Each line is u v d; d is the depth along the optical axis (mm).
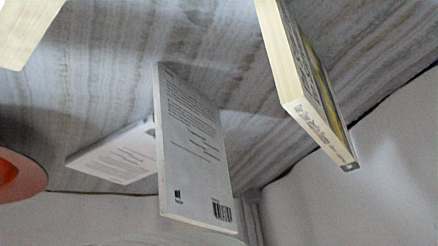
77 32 368
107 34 376
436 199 472
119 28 371
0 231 637
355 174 611
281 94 279
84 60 404
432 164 482
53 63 402
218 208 410
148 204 775
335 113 393
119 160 589
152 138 541
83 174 653
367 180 589
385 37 435
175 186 356
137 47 397
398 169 534
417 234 499
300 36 377
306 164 706
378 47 449
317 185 674
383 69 491
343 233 608
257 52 429
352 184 612
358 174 606
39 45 377
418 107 510
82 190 714
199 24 380
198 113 455
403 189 524
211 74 454
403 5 393
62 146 559
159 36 387
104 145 543
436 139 482
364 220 582
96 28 367
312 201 678
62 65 406
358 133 613
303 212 713
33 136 524
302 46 362
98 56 401
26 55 133
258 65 450
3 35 124
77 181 675
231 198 445
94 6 344
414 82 521
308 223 692
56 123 503
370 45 444
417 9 401
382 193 558
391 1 386
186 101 441
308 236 696
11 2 113
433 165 481
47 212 680
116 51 398
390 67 489
